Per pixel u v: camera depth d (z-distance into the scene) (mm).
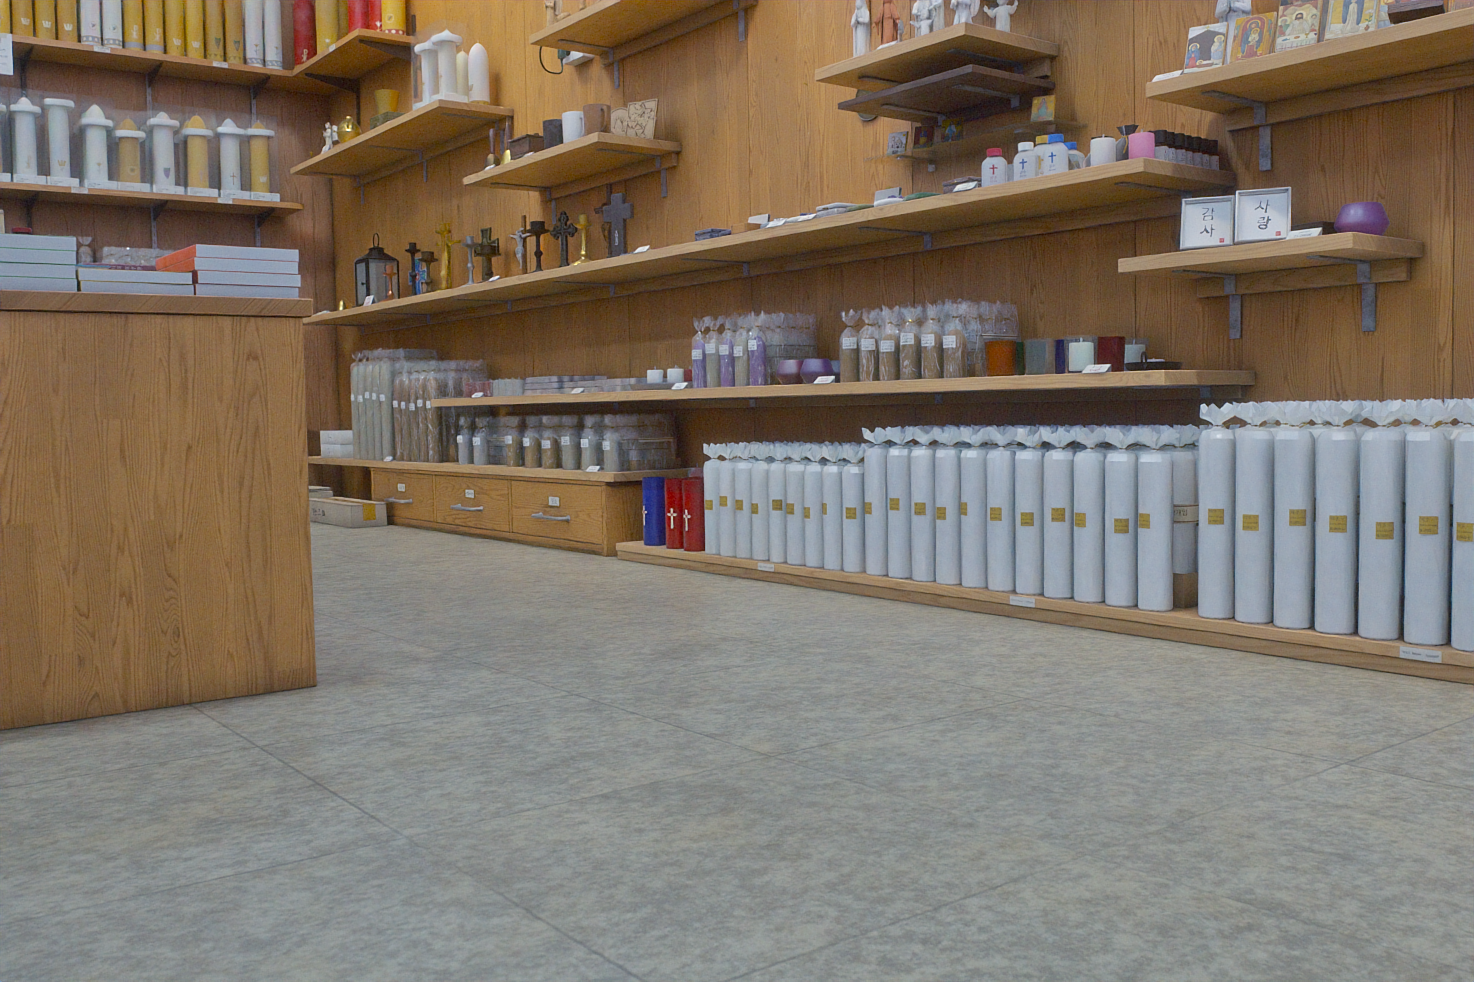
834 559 2899
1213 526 2146
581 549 3770
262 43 5448
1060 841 1214
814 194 3302
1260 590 2093
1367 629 1945
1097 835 1228
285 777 1478
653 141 3684
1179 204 2458
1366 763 1446
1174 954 958
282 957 983
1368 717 1654
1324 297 2261
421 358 5215
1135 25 2532
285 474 1935
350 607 2784
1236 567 2120
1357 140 2199
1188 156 2336
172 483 1839
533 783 1439
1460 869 1113
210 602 1877
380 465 4887
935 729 1645
